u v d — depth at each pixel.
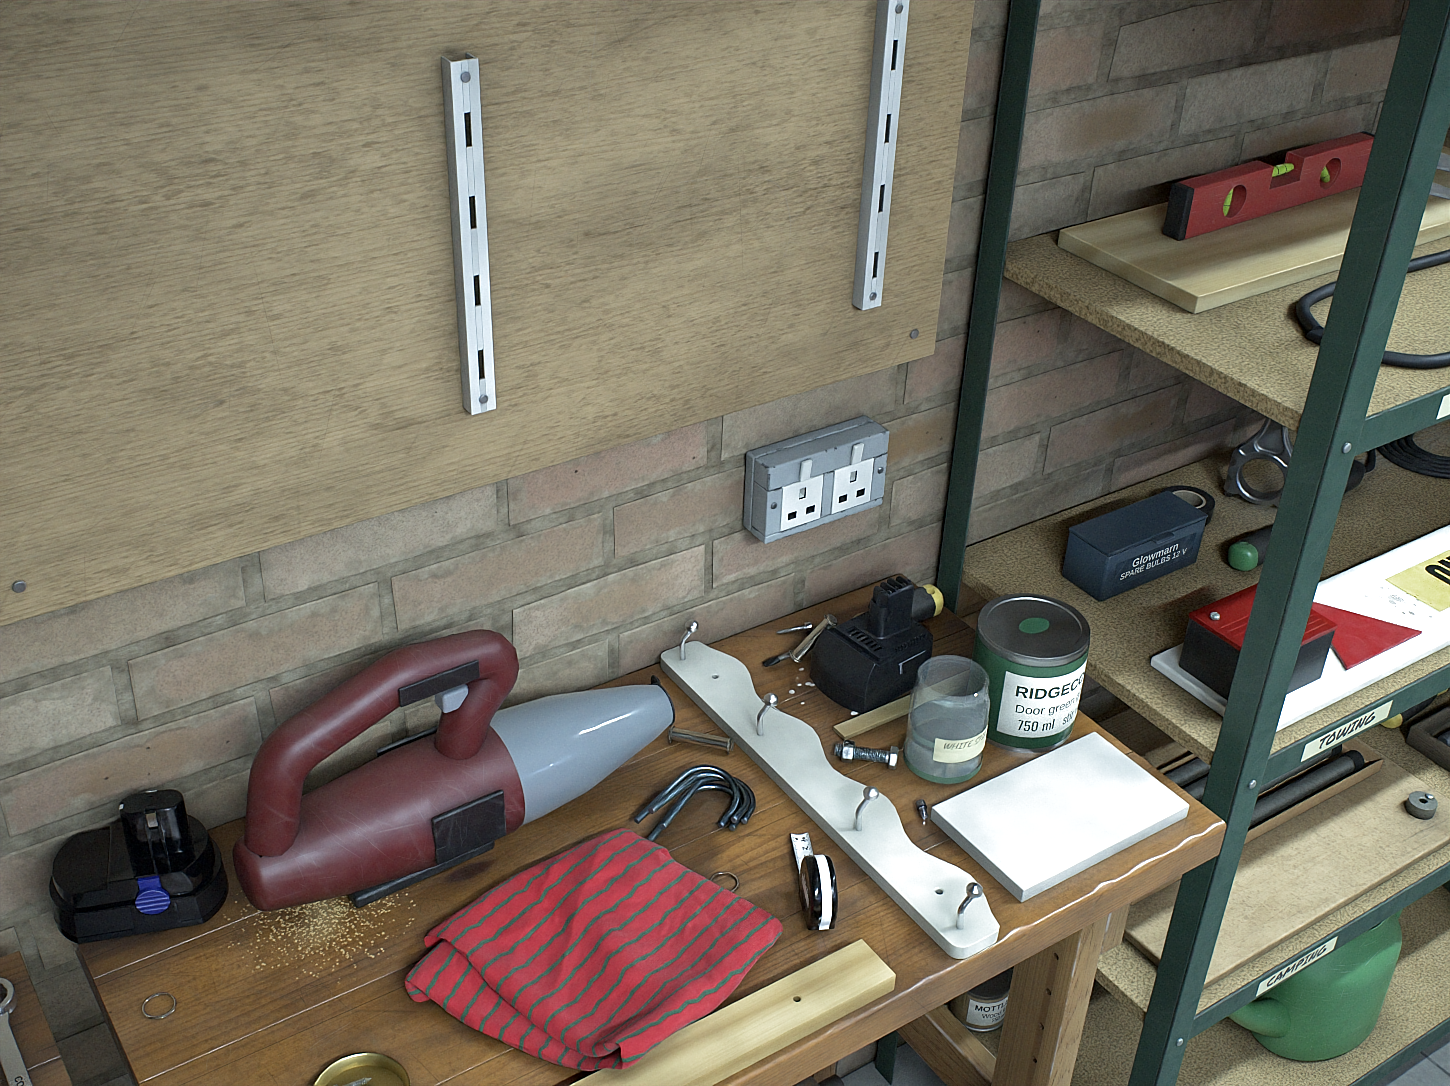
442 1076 1.196
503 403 1.346
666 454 1.502
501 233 1.266
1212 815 1.460
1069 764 1.489
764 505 1.554
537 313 1.322
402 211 1.209
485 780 1.337
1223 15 1.639
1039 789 1.459
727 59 1.307
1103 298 1.496
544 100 1.231
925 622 1.694
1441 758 2.062
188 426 1.196
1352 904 1.859
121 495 1.192
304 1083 1.187
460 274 1.251
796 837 1.414
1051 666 1.468
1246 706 1.460
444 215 1.231
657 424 1.452
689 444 1.512
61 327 1.107
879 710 1.562
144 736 1.328
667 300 1.391
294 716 1.248
